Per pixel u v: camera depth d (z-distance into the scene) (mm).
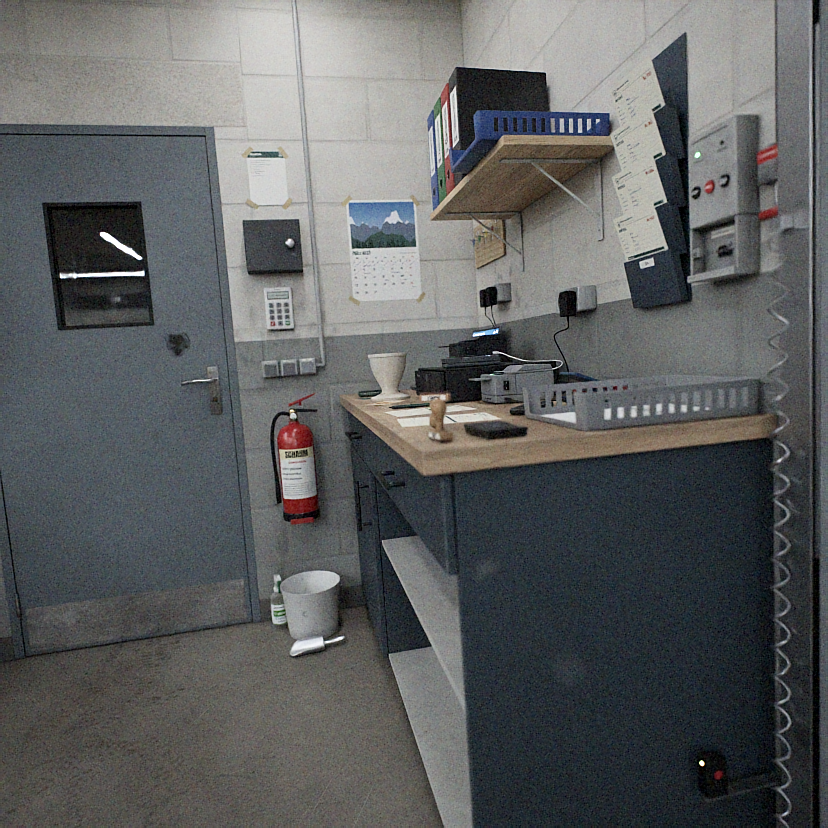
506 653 927
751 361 1037
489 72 1640
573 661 954
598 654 963
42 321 2168
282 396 2370
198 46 2200
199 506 2340
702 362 1161
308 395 2286
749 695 1034
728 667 1020
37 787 1529
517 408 1231
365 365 2431
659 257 1197
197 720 1774
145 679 2033
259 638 2281
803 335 876
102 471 2253
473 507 895
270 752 1605
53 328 2177
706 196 1043
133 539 2297
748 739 1041
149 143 2195
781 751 988
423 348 2477
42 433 2198
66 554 2250
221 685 1961
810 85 830
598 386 1204
